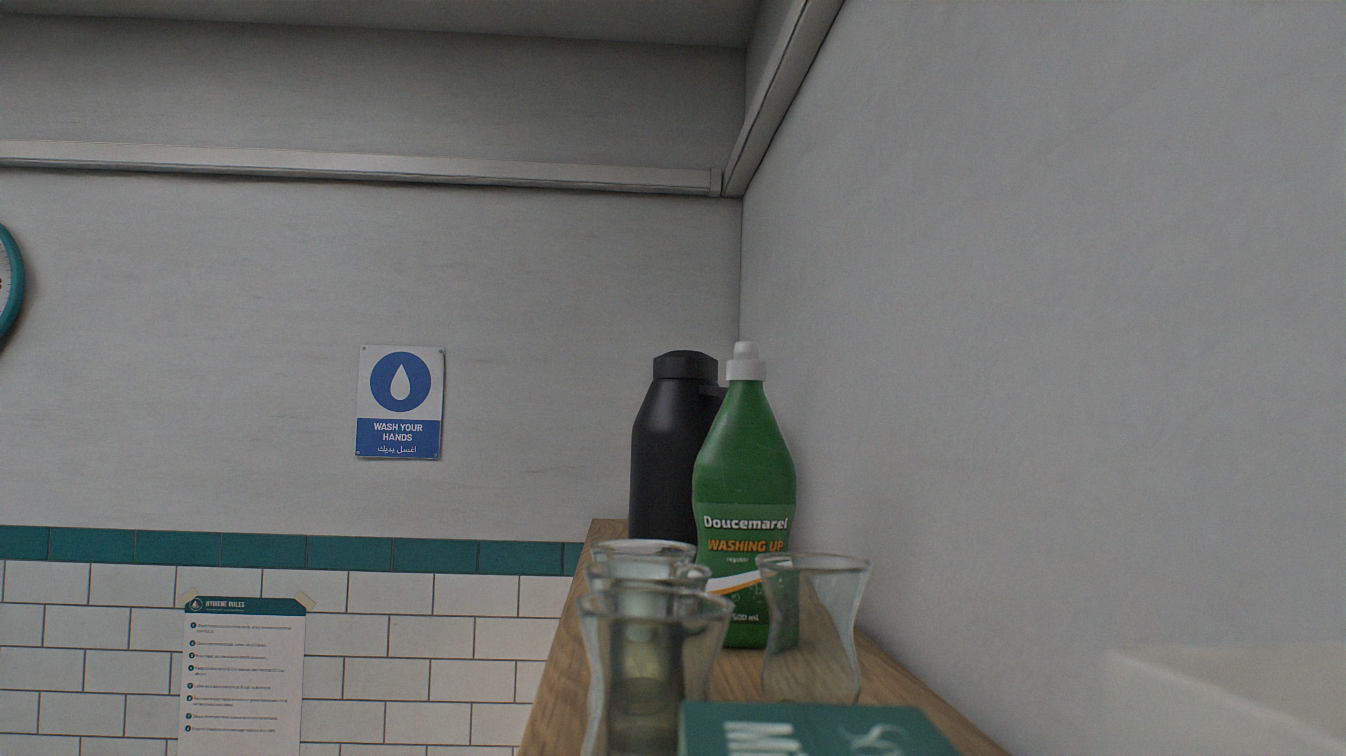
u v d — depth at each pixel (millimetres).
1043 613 416
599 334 1549
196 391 1497
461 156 1555
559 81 1577
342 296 1525
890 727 246
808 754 223
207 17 1530
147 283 1504
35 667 1443
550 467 1527
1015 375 457
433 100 1559
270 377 1507
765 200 1315
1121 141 363
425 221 1543
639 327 1554
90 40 1527
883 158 709
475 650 1493
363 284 1528
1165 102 333
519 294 1545
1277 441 269
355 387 1515
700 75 1594
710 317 1564
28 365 1481
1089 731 371
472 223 1548
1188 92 319
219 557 1478
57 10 1509
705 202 1578
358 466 1506
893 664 581
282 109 1541
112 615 1458
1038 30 442
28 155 1463
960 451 527
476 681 1490
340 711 1471
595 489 1529
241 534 1481
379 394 1511
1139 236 348
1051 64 427
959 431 530
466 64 1568
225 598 1471
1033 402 435
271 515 1490
